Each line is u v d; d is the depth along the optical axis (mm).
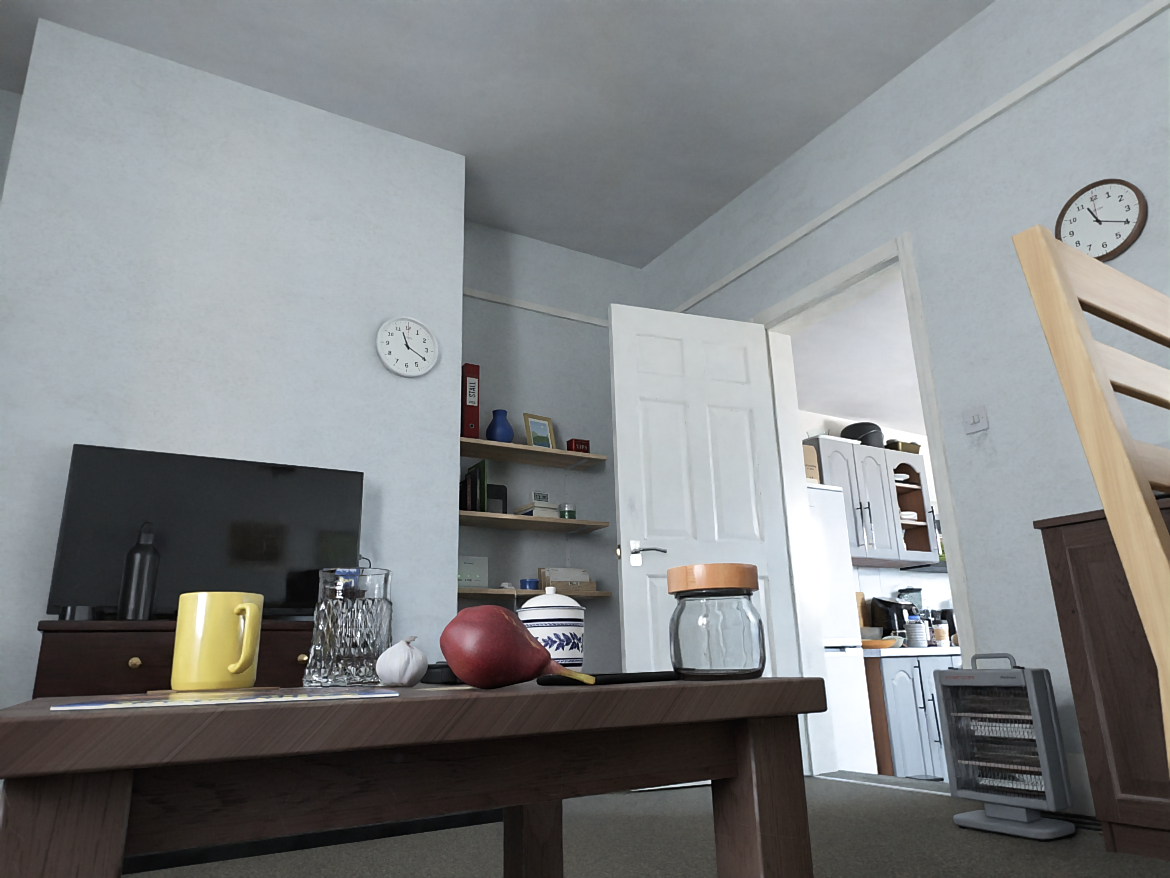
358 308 3158
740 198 3984
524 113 3360
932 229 2967
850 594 4136
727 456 3424
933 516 5022
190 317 2810
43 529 2422
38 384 2513
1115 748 1852
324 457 2933
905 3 2852
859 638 4087
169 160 2913
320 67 3070
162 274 2797
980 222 2797
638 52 3043
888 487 4915
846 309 3667
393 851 2076
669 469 3306
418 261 3357
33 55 2758
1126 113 2410
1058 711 2372
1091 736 1893
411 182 3440
